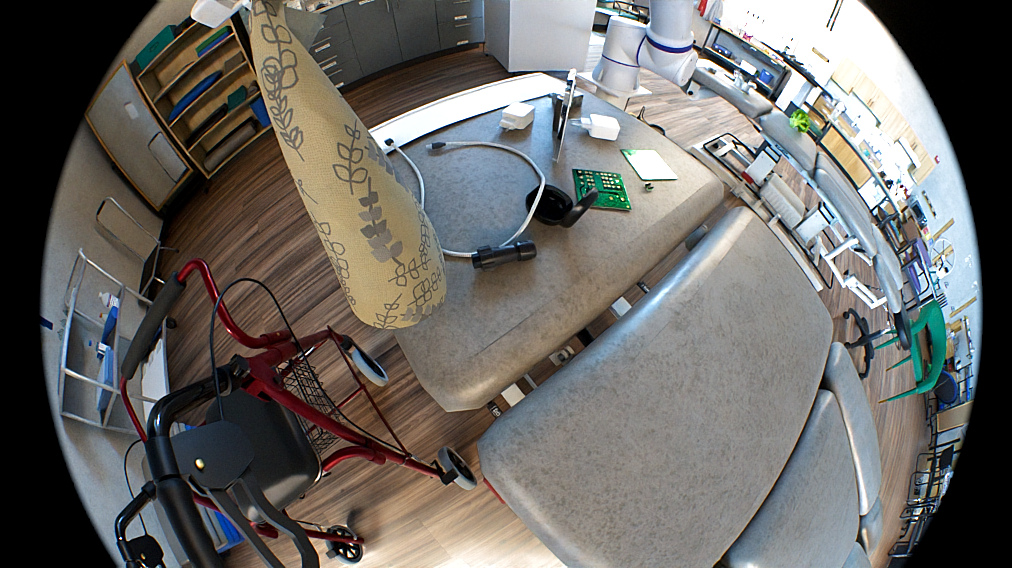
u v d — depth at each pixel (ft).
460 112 1.502
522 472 0.805
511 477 0.805
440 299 0.888
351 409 2.705
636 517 0.729
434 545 2.185
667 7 1.136
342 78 5.011
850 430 0.796
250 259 3.445
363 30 4.111
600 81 2.572
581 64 5.402
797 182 4.995
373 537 2.157
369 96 5.389
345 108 0.381
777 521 0.648
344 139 0.397
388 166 0.547
